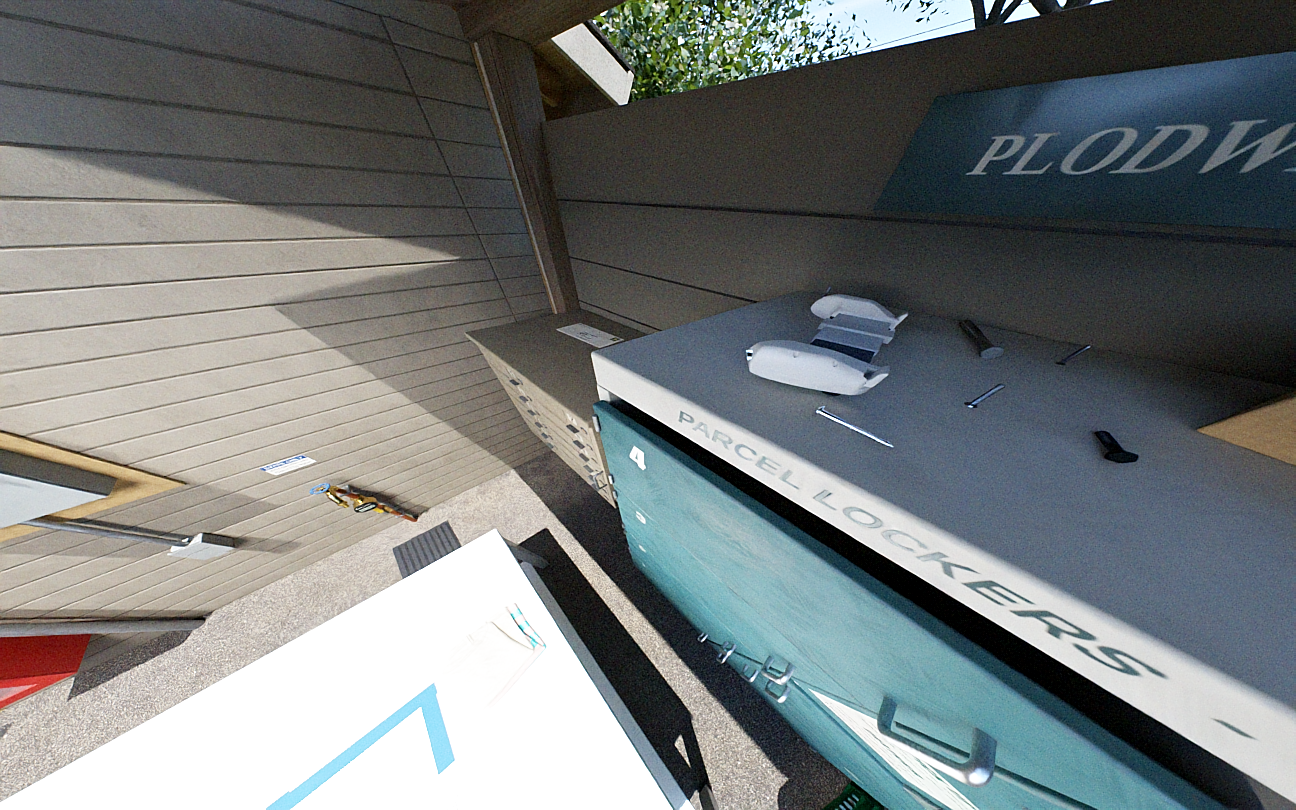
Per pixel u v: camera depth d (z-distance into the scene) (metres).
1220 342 0.302
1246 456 0.198
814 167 0.436
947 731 0.215
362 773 0.576
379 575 1.443
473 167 0.911
